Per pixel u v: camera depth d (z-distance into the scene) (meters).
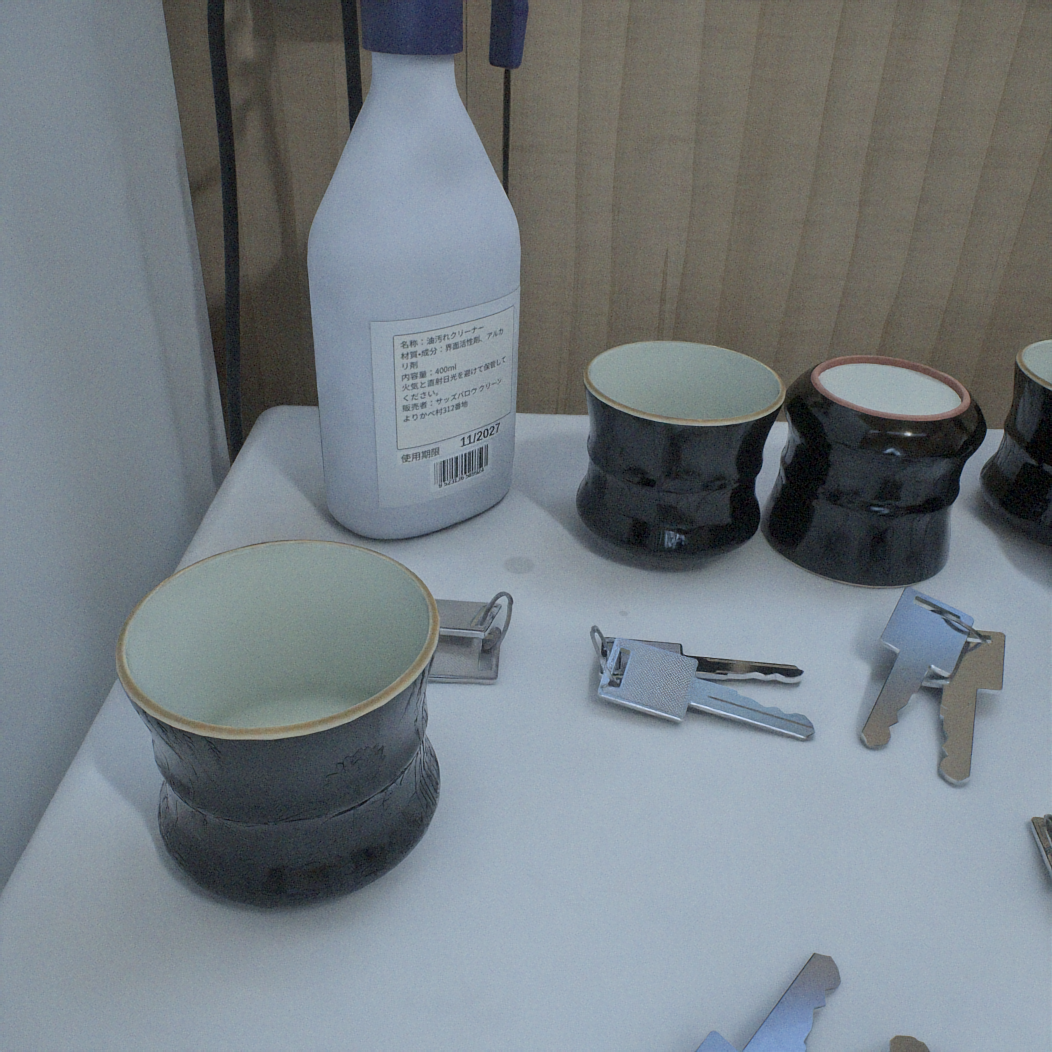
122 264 0.410
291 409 0.503
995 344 0.588
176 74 0.511
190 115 0.521
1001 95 0.514
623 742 0.311
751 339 0.587
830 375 0.393
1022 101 0.515
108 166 0.393
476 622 0.349
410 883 0.264
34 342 0.338
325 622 0.284
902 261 0.561
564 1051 0.227
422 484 0.389
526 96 0.515
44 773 0.355
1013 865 0.276
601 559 0.398
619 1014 0.235
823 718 0.324
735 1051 0.219
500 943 0.250
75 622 0.377
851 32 0.498
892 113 0.519
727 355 0.406
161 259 0.454
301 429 0.485
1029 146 0.527
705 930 0.255
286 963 0.243
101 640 0.401
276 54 0.505
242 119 0.522
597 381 0.397
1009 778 0.304
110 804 0.283
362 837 0.246
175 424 0.479
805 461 0.384
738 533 0.386
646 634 0.358
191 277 0.495
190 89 0.514
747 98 0.515
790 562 0.399
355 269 0.339
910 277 0.566
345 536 0.405
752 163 0.533
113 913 0.253
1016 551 0.414
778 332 0.585
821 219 0.549
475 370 0.380
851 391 0.381
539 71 0.509
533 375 0.600
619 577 0.387
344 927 0.252
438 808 0.286
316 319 0.363
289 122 0.523
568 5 0.493
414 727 0.248
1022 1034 0.234
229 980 0.239
